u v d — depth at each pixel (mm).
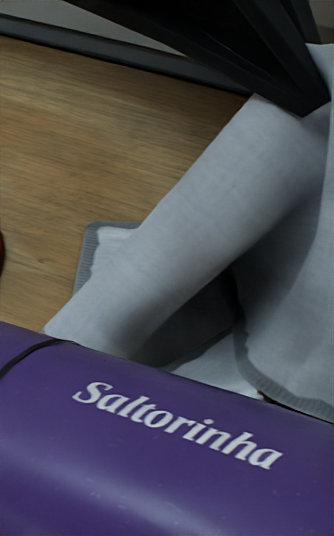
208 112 509
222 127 499
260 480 250
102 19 533
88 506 259
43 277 431
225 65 344
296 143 351
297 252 382
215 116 506
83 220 456
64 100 524
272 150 348
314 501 244
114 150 491
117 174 478
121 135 500
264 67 344
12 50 563
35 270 435
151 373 284
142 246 351
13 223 457
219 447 258
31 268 436
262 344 361
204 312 404
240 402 273
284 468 251
